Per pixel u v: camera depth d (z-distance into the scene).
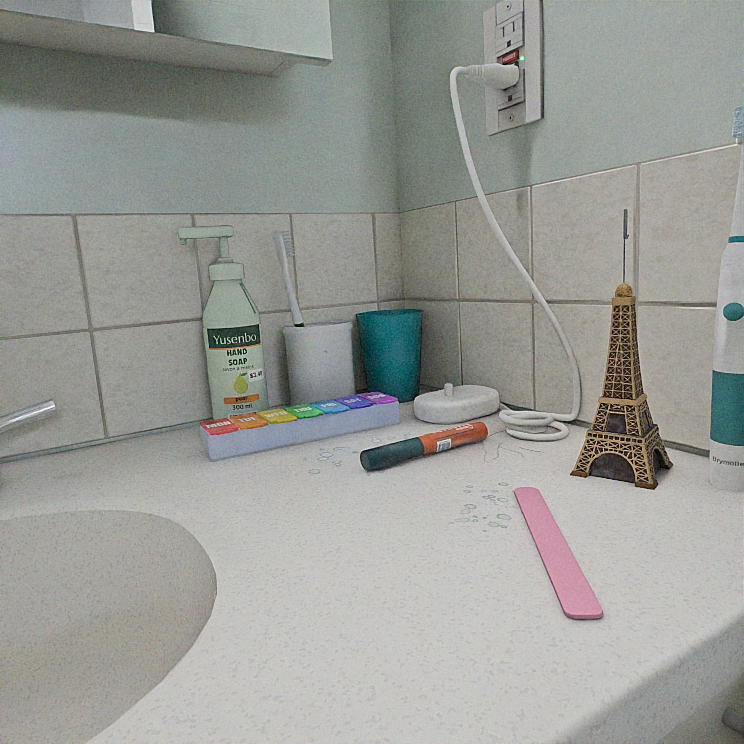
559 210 0.501
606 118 0.458
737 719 0.309
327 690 0.207
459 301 0.635
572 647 0.222
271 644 0.235
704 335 0.409
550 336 0.529
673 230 0.417
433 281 0.667
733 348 0.340
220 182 0.596
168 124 0.564
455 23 0.587
